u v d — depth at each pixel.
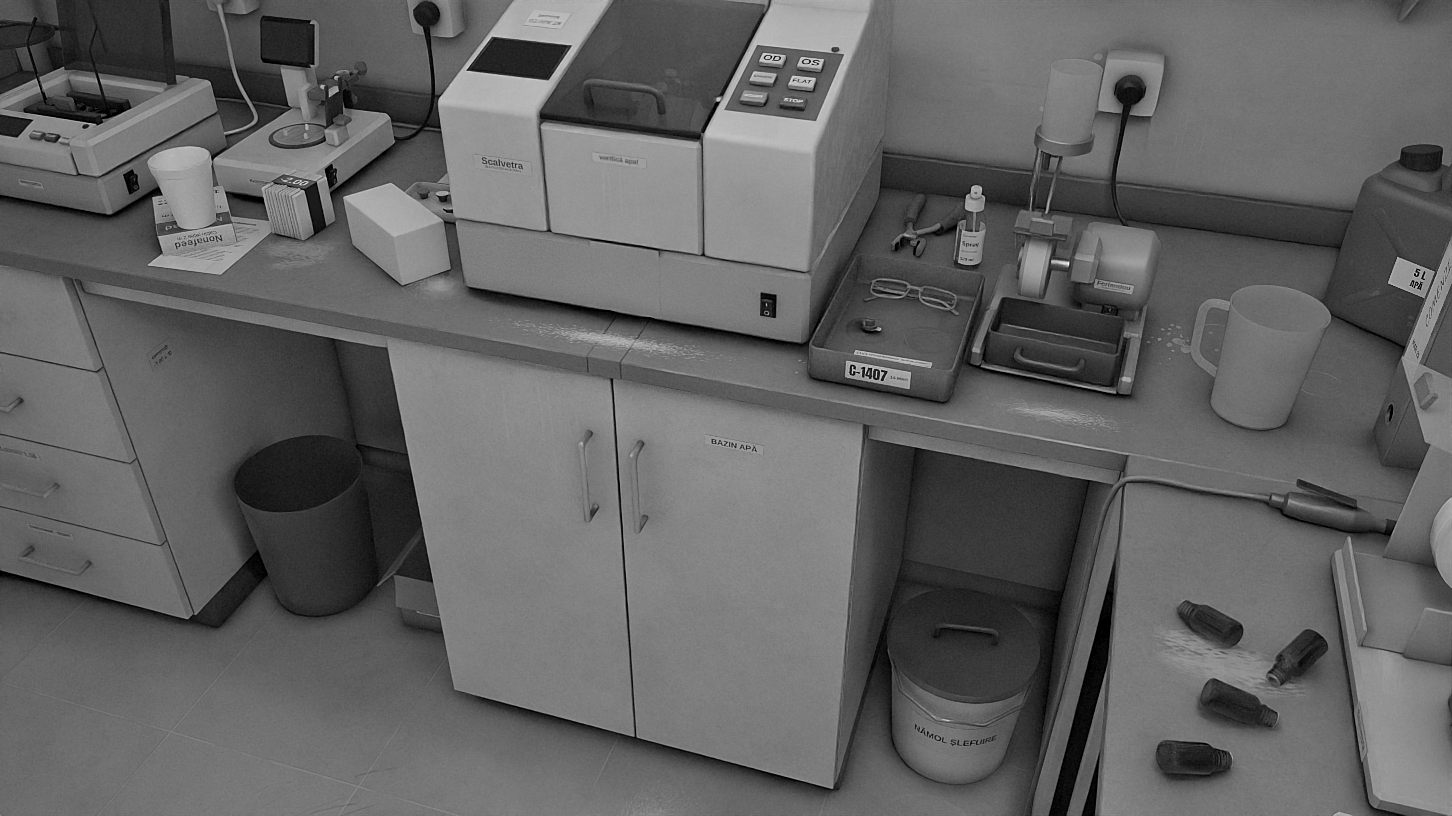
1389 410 1.450
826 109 1.510
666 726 2.077
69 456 2.171
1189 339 1.669
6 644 2.420
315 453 2.511
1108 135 1.912
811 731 1.966
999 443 1.508
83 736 2.233
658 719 2.073
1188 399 1.551
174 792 2.133
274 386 2.484
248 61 2.345
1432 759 1.054
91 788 2.140
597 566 1.901
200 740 2.226
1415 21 1.690
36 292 1.945
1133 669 1.178
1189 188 1.919
